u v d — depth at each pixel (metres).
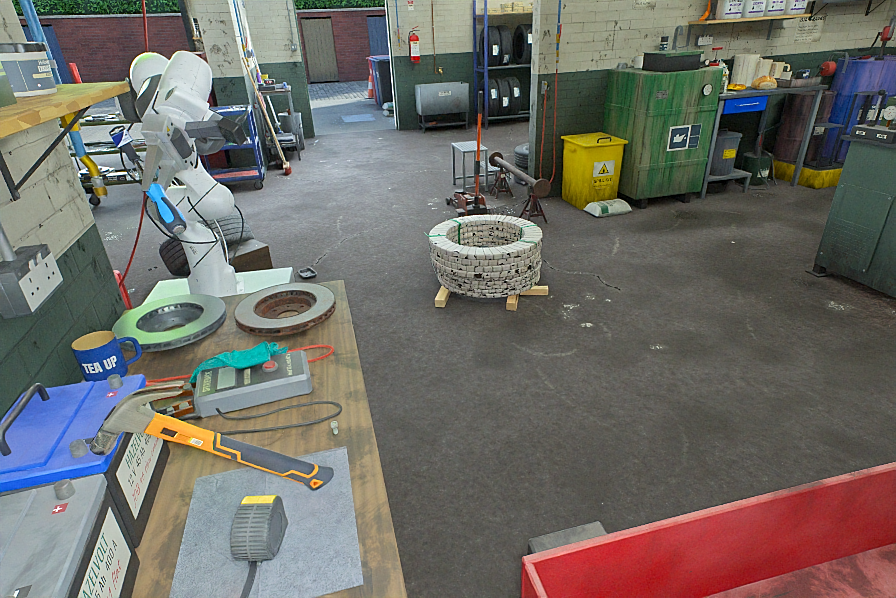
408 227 4.611
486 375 2.629
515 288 3.260
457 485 2.013
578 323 3.041
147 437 0.875
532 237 3.310
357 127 9.335
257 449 0.808
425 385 2.577
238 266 3.478
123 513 0.762
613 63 4.812
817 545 0.894
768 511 0.815
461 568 1.710
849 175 3.156
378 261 3.968
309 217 4.967
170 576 0.752
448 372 2.665
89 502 0.654
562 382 2.554
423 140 8.054
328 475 0.867
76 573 0.596
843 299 3.166
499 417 2.347
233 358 1.164
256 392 1.060
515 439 2.220
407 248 4.176
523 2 8.525
